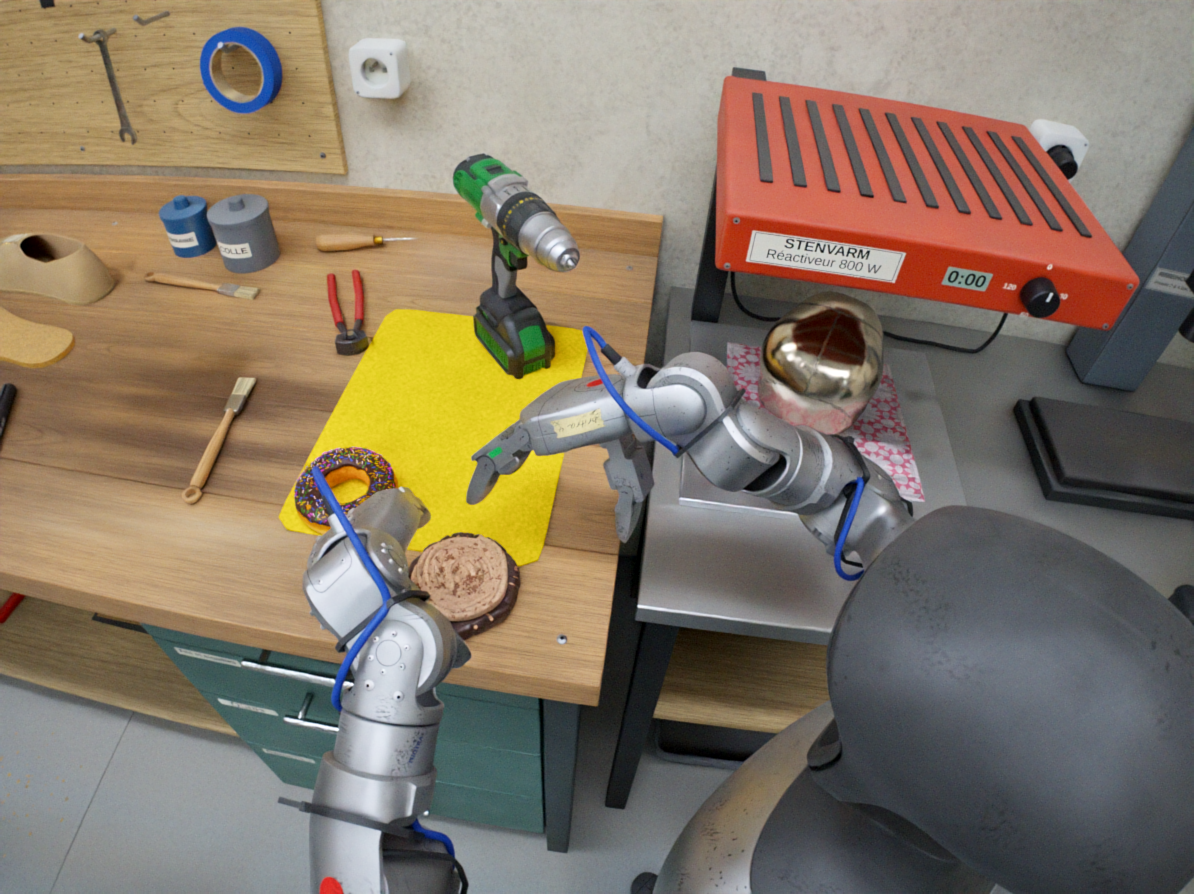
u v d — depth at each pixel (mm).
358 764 379
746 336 1022
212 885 1214
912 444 893
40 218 1096
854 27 805
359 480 742
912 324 1089
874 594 219
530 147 982
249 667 722
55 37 890
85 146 1025
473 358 881
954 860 262
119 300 942
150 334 893
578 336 919
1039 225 599
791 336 807
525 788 1027
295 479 742
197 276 984
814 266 596
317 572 407
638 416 476
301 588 655
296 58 900
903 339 1055
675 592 745
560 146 976
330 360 872
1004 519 229
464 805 1150
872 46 818
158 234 1060
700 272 992
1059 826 171
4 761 1317
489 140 981
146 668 1287
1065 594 192
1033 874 179
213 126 986
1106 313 581
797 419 843
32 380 825
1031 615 189
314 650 639
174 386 828
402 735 385
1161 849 162
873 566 230
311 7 847
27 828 1234
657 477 850
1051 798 172
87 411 793
